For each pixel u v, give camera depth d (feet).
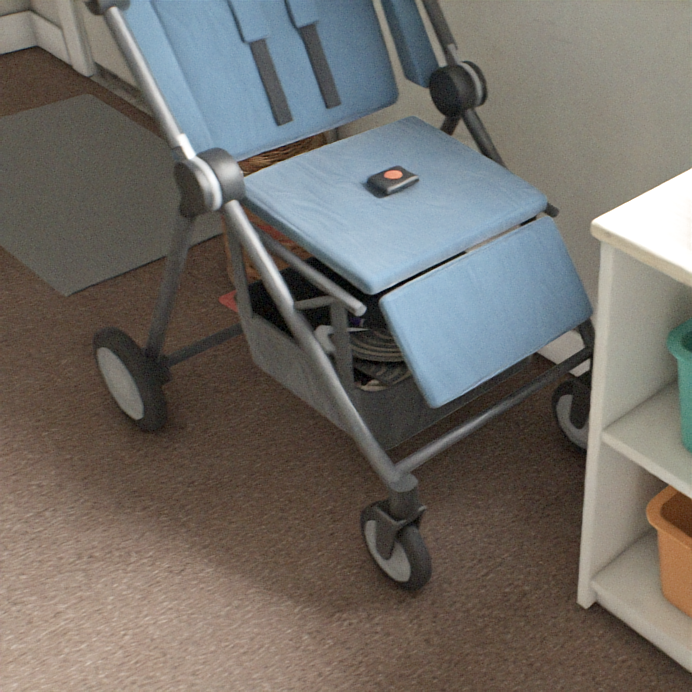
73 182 7.762
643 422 4.478
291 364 5.185
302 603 5.030
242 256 4.995
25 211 7.441
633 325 4.248
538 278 4.938
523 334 4.851
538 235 4.976
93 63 9.013
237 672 4.735
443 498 5.580
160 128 4.512
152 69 4.557
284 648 4.838
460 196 4.934
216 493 5.539
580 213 5.820
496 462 5.801
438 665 4.802
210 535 5.323
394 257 4.560
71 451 5.728
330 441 5.869
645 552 5.092
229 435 5.871
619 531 4.963
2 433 5.810
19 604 4.970
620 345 4.243
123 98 8.823
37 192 7.635
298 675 4.734
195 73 4.783
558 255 5.029
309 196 4.814
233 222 4.608
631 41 5.091
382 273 4.483
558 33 5.379
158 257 7.103
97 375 6.202
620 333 4.203
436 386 4.560
